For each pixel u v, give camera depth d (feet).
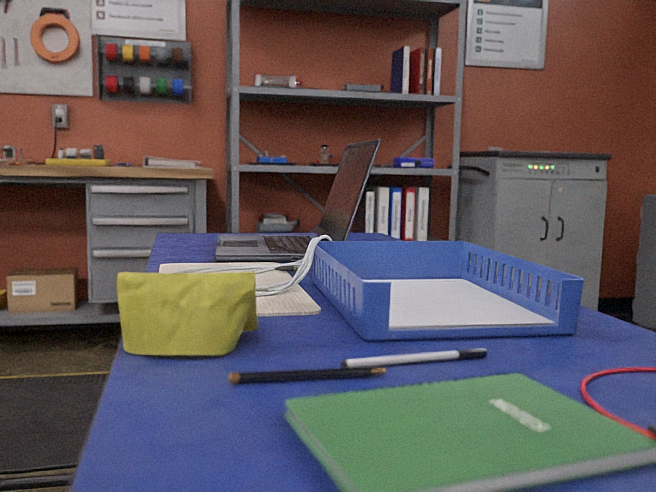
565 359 2.053
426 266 3.382
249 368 1.896
